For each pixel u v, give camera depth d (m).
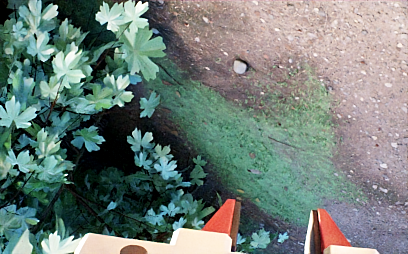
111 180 3.430
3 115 2.217
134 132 3.434
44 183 2.408
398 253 3.620
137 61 2.547
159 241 3.899
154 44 2.600
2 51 2.777
